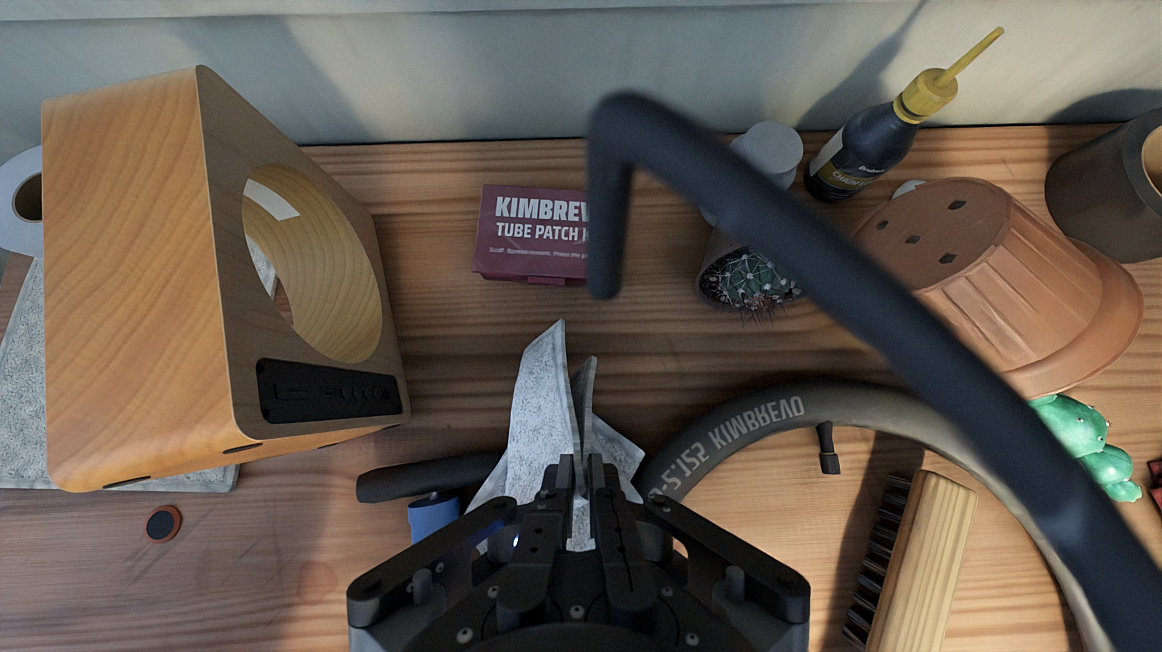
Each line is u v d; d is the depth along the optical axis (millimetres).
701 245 314
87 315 145
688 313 302
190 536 265
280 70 271
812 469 280
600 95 301
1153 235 282
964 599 264
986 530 273
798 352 297
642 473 259
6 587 258
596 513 136
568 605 97
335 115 308
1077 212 307
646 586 92
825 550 269
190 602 257
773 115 327
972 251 188
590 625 62
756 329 301
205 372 141
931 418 263
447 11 239
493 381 290
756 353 297
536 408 240
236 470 272
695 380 292
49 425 136
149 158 158
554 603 98
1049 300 188
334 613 257
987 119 342
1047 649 258
